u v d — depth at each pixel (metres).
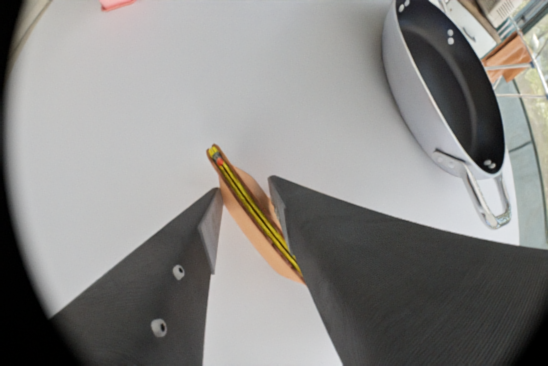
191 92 0.164
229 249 0.131
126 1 0.171
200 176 0.144
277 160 0.165
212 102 0.166
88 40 0.145
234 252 0.132
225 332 0.107
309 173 0.168
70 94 0.122
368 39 0.255
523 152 0.768
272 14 0.223
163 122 0.148
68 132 0.112
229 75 0.180
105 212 0.108
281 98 0.186
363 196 0.174
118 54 0.153
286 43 0.211
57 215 0.085
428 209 0.189
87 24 0.150
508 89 0.922
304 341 0.118
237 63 0.187
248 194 0.090
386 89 0.230
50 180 0.090
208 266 0.053
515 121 0.857
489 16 0.539
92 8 0.159
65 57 0.128
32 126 0.091
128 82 0.148
